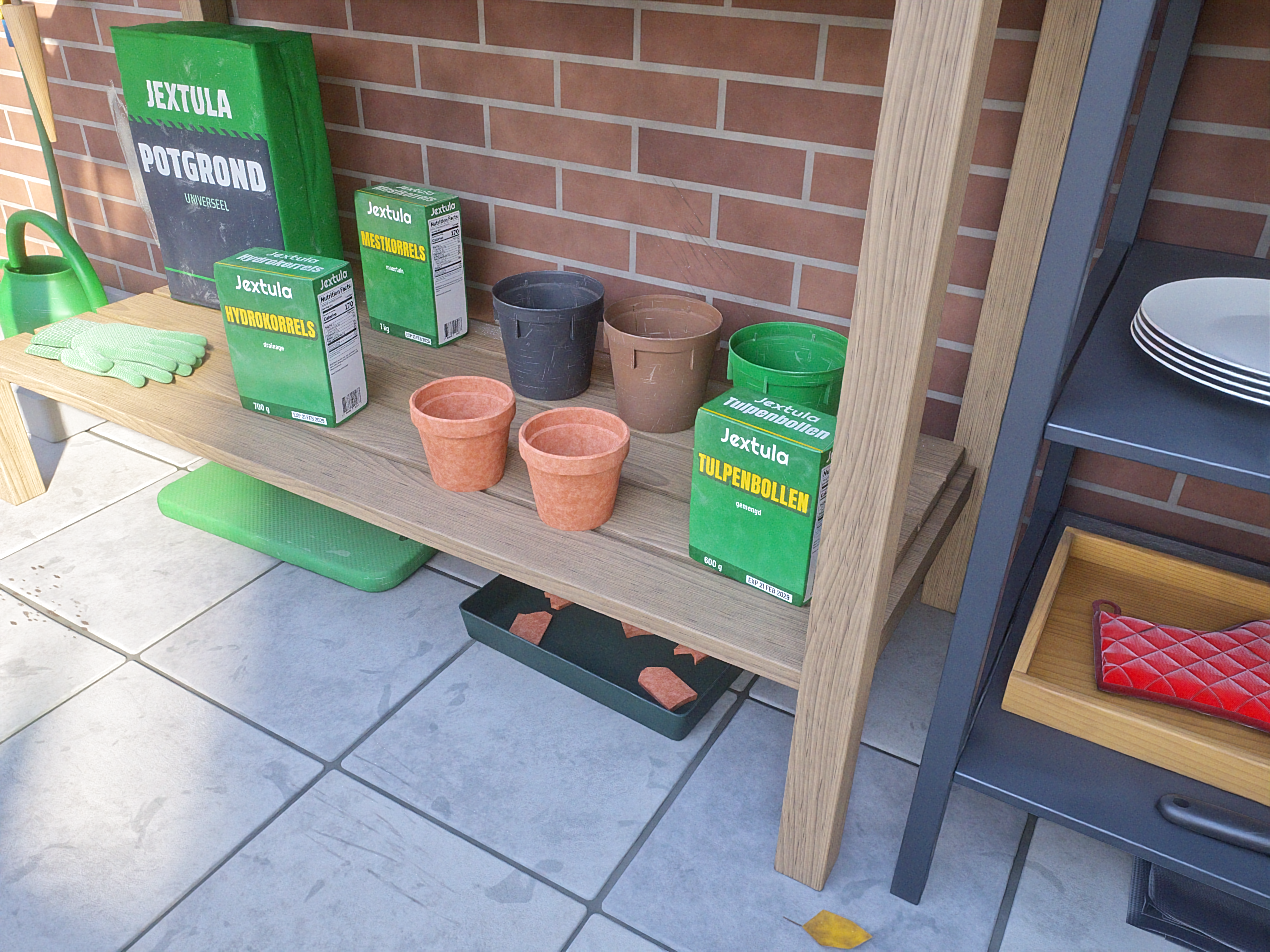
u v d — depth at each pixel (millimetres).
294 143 1224
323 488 971
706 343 1030
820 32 1006
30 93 1572
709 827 898
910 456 649
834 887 846
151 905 818
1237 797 735
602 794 930
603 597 832
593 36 1135
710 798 927
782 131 1071
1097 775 751
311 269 1019
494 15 1189
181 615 1142
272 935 797
